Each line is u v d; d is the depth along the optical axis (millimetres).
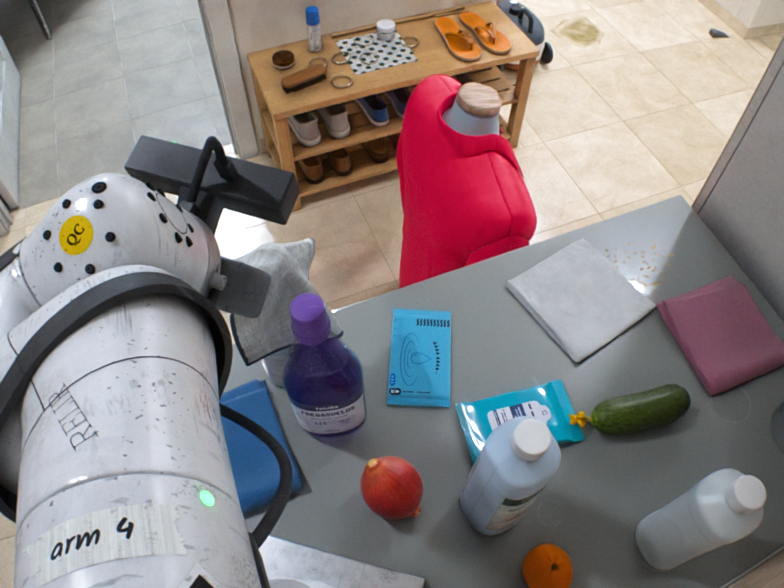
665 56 2735
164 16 2891
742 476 523
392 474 670
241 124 2161
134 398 201
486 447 559
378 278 2001
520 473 536
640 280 908
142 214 306
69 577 147
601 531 703
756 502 508
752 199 891
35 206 2179
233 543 179
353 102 2114
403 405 795
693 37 2844
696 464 747
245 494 706
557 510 718
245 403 782
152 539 159
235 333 612
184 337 243
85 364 210
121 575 148
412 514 705
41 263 299
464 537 701
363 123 2052
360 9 1982
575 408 793
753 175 873
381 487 665
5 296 291
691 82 2628
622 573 674
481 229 1198
